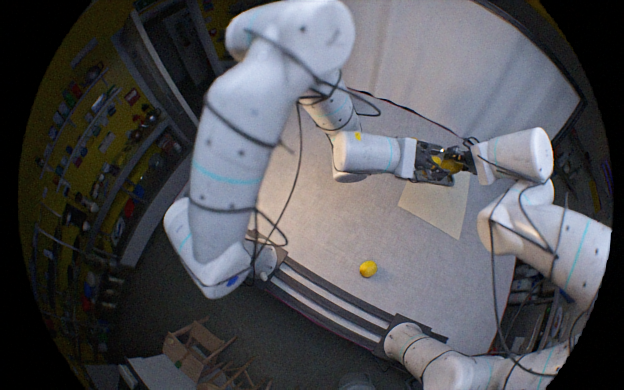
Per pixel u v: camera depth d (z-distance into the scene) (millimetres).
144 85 1122
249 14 142
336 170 454
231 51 197
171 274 1499
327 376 1057
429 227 695
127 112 1104
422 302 567
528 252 129
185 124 1515
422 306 560
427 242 668
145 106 1210
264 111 163
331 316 584
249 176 201
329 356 1147
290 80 156
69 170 589
